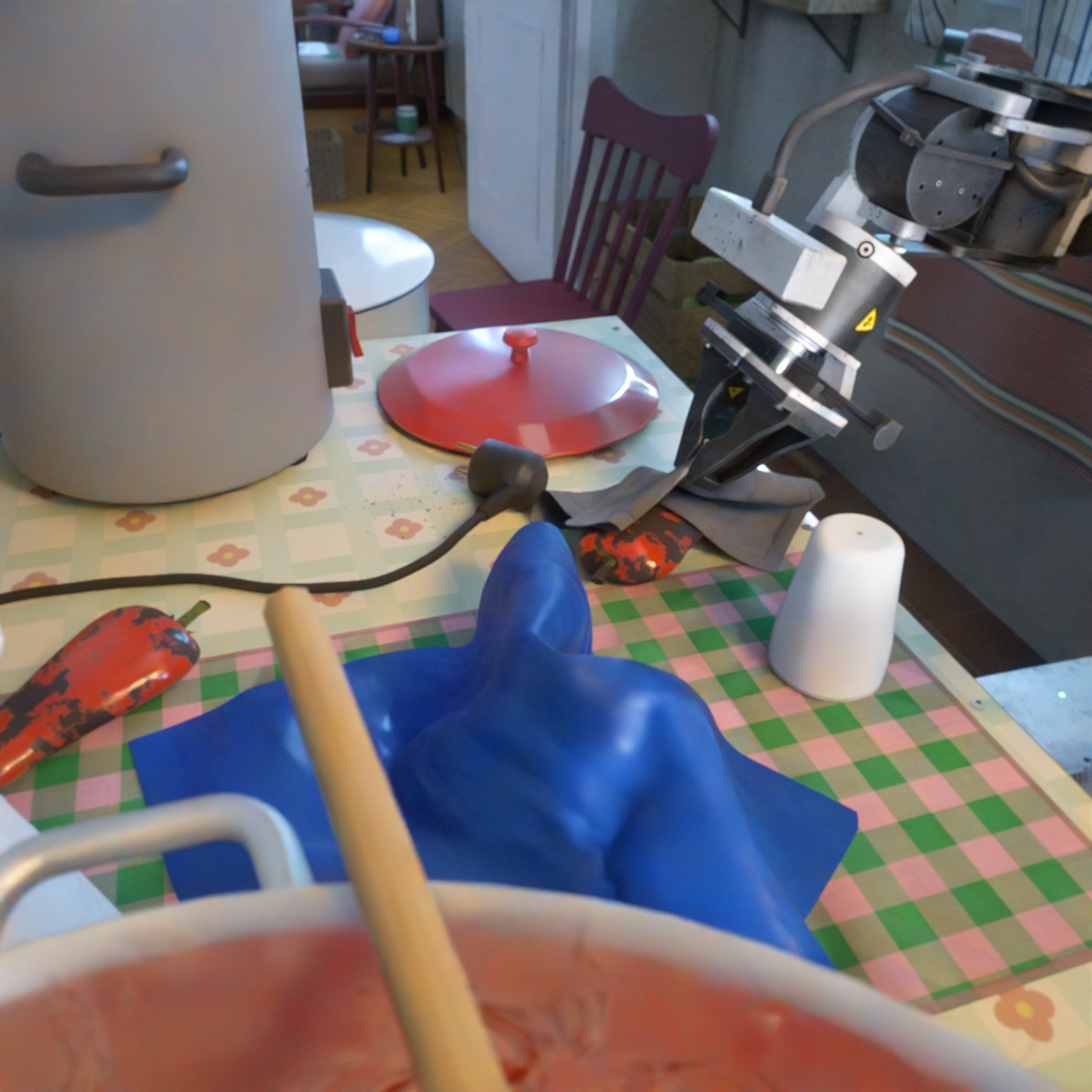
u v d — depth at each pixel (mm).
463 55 4187
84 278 467
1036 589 1694
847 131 1991
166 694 442
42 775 402
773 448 507
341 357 602
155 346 494
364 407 682
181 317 492
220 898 163
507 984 173
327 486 595
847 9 1786
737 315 538
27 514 560
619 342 789
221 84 452
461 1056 132
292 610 209
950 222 471
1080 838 392
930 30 1217
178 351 500
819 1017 155
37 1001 156
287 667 198
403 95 3922
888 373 1988
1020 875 377
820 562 426
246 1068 182
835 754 425
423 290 1079
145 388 505
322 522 563
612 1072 181
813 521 580
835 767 419
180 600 500
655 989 166
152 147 445
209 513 567
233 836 188
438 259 3302
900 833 391
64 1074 167
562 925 164
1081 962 347
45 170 407
